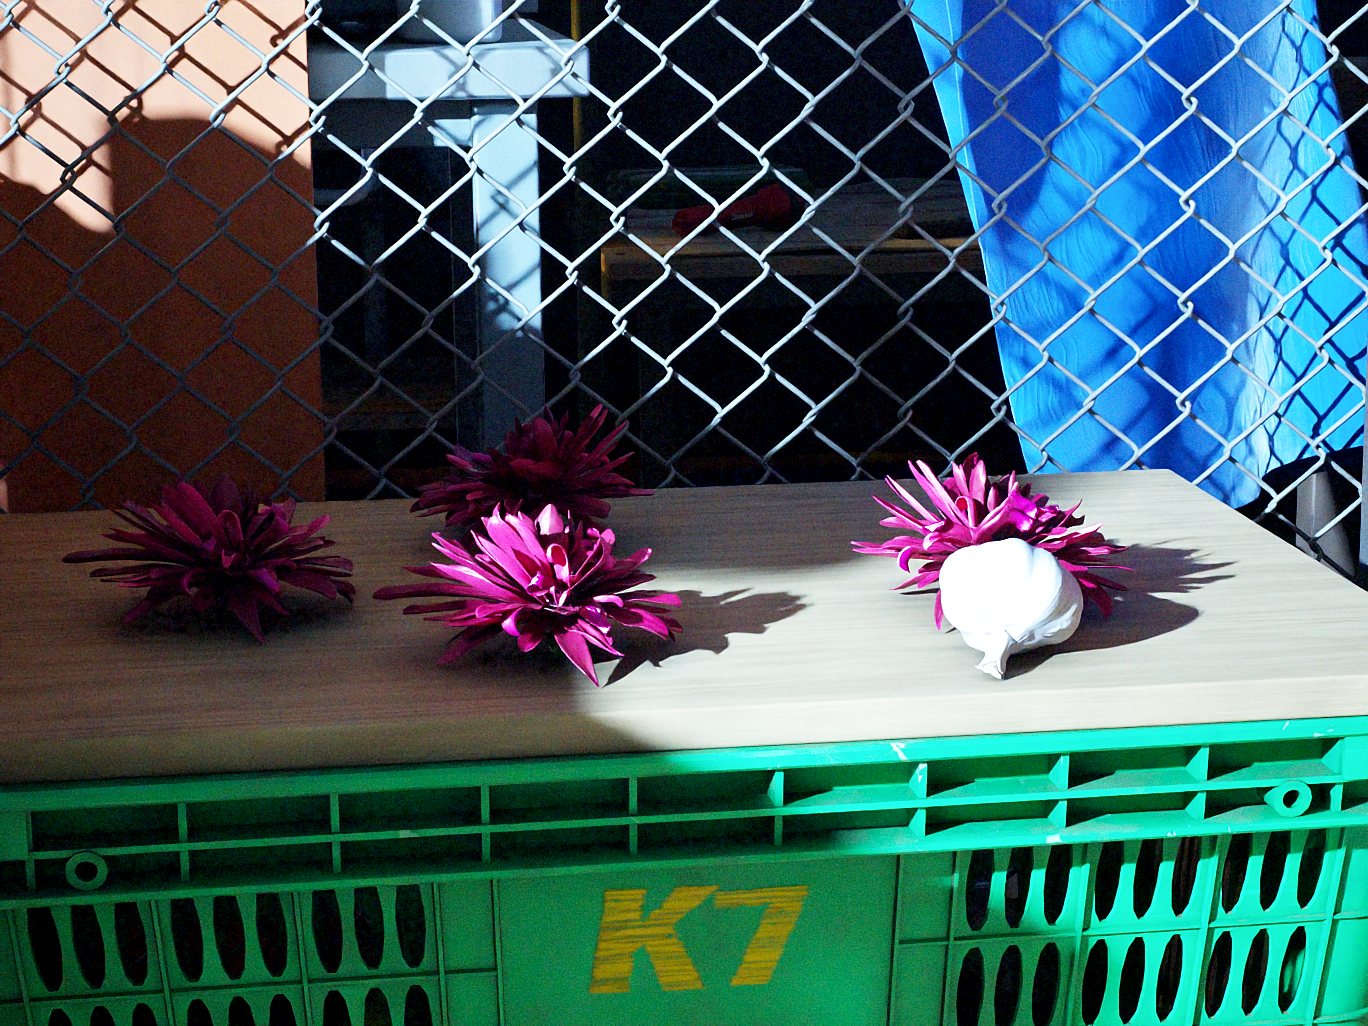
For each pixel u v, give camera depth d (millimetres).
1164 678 1185
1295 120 1662
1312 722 1185
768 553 1432
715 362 4416
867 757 1158
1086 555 1289
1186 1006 1242
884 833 1182
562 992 1193
